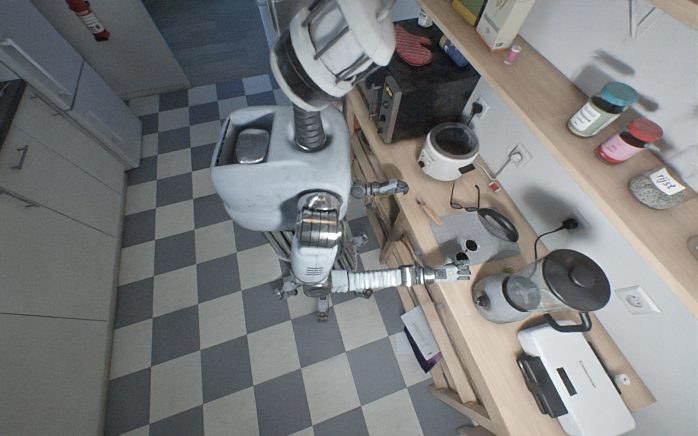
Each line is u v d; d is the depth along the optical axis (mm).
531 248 1003
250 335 1657
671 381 732
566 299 556
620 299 797
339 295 1780
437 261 975
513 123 1003
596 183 593
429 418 1467
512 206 1091
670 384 737
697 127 559
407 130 1191
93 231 1649
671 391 739
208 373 1558
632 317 784
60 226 1443
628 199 573
